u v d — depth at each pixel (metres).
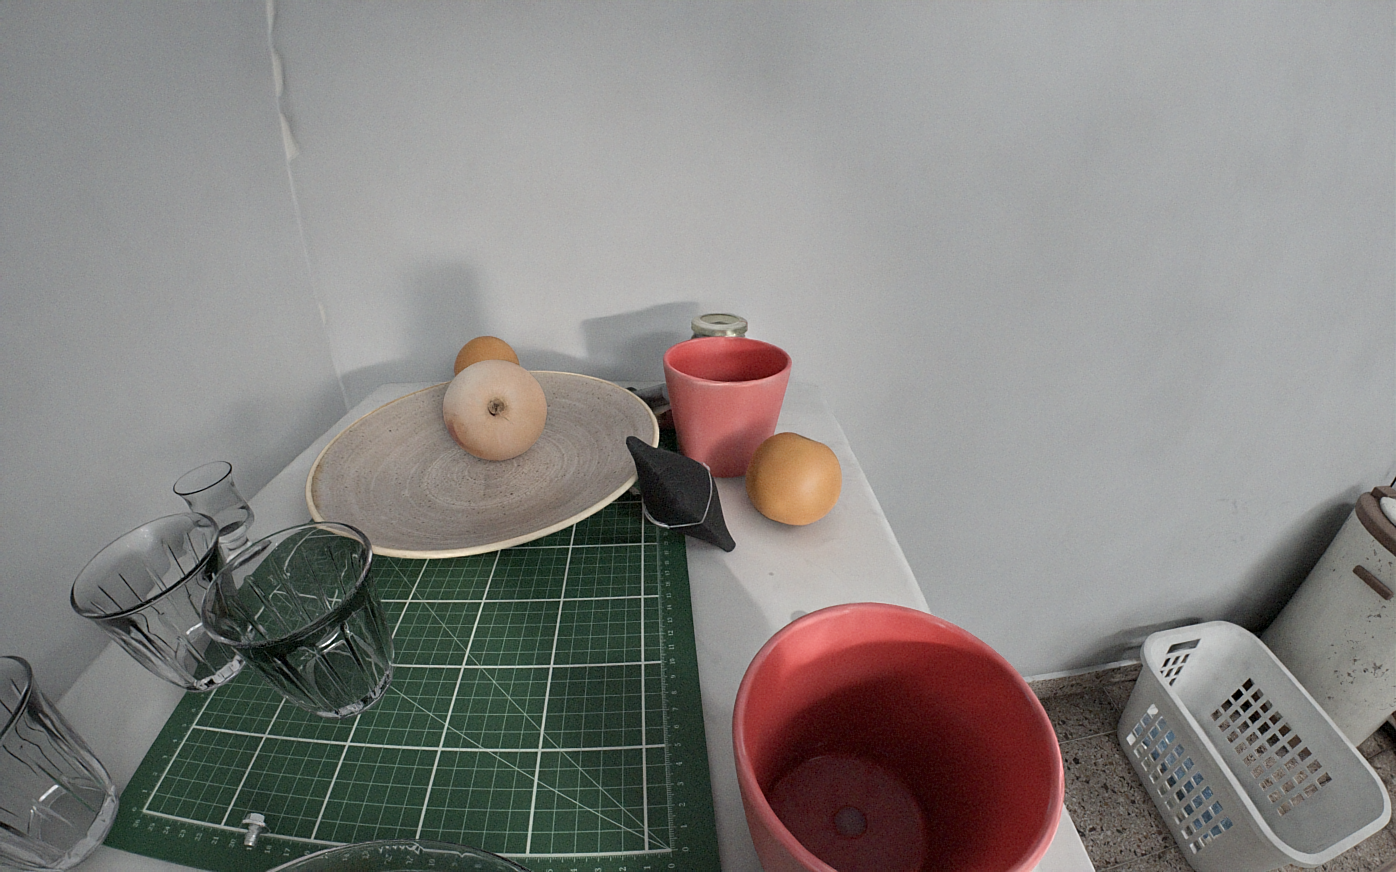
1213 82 0.479
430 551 0.276
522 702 0.242
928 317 0.643
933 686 0.190
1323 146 0.507
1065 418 0.732
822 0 0.454
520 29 0.453
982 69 0.490
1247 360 0.692
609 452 0.421
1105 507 0.833
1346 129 0.490
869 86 0.501
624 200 0.555
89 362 0.283
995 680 0.168
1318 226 0.571
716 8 0.456
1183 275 0.617
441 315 0.607
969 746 0.176
